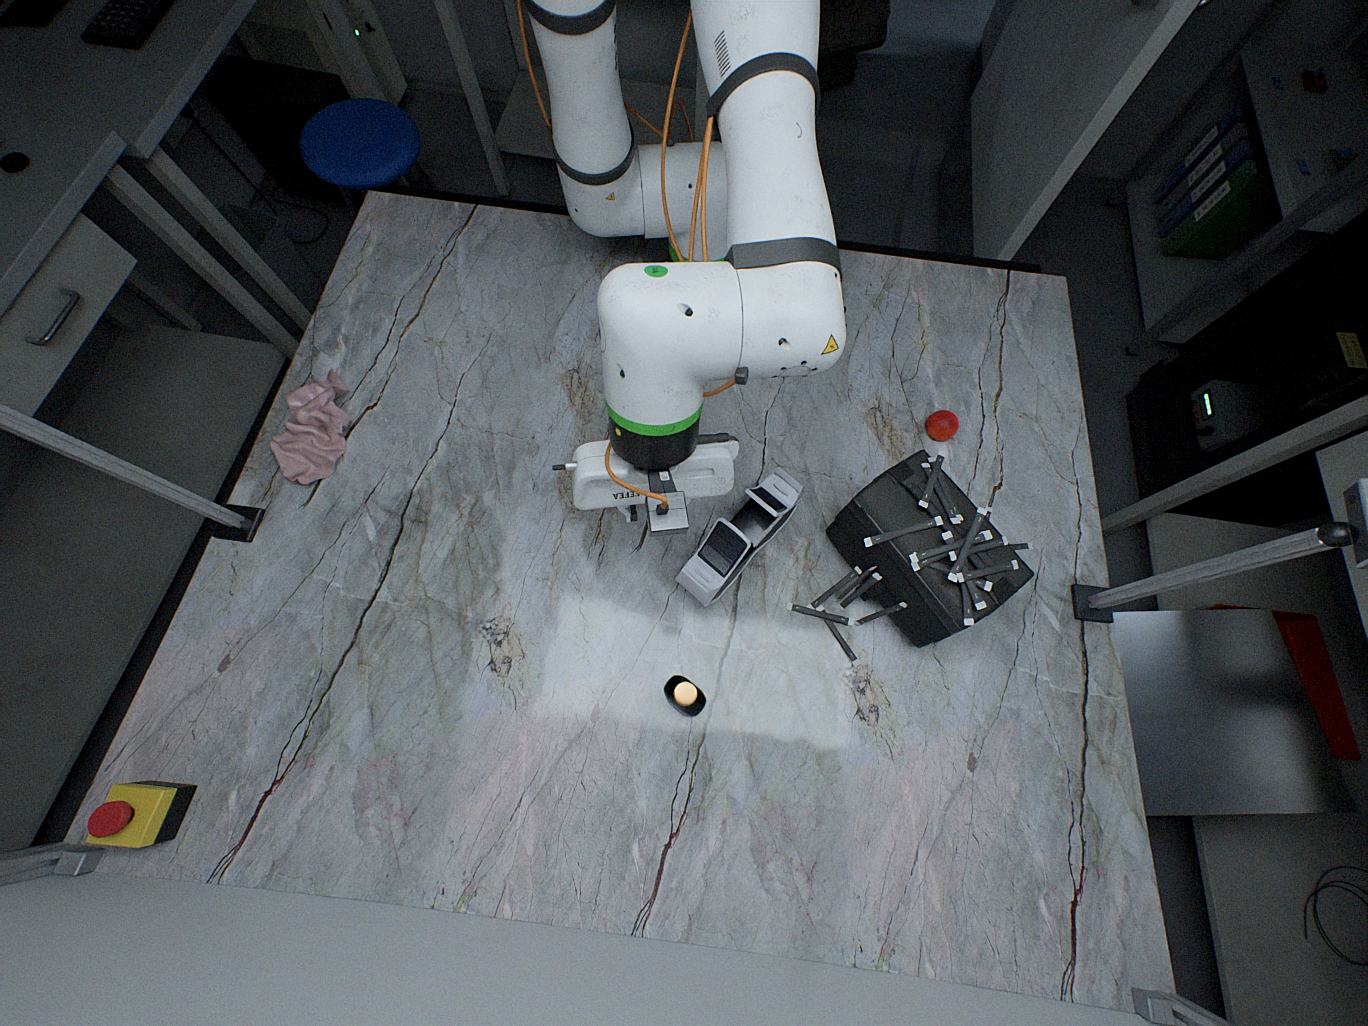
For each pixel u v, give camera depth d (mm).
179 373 1663
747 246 463
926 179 2297
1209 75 1948
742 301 457
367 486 944
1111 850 791
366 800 781
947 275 1150
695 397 525
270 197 2137
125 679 1524
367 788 786
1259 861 1312
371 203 1164
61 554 1464
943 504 759
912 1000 660
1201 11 1801
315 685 831
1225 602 1526
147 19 1292
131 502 1519
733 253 463
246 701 820
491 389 1018
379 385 1013
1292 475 1478
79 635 1396
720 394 1030
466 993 542
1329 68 1710
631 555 918
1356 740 1414
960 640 887
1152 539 1590
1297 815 1349
